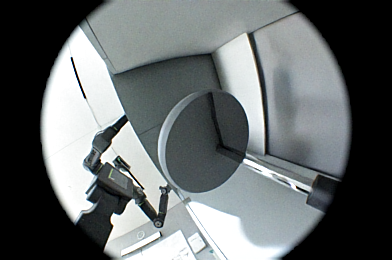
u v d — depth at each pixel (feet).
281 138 1.611
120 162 2.605
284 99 1.304
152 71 1.405
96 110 5.998
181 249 6.189
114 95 6.556
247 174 1.741
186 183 0.807
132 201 8.333
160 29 0.676
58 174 4.498
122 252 5.609
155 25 0.600
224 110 0.887
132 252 5.996
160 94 1.539
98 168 1.728
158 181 9.587
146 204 2.191
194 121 0.750
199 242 6.310
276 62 1.145
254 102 1.640
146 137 1.534
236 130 1.021
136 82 1.320
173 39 0.927
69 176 5.069
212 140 0.870
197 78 1.818
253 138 2.016
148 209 2.150
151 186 9.254
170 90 1.609
